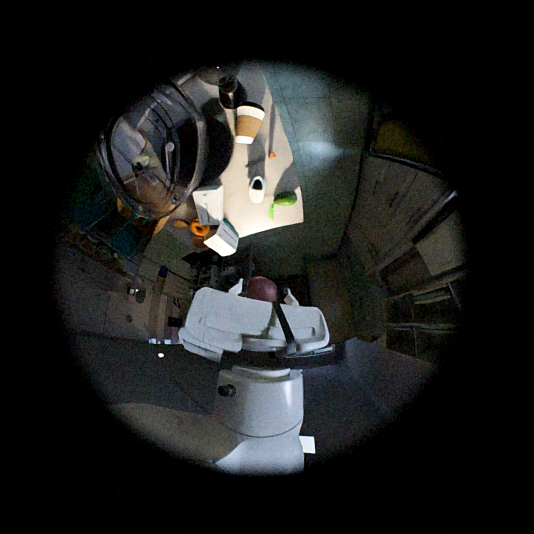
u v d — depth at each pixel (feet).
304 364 5.526
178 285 10.006
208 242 1.161
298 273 9.226
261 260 7.082
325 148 0.822
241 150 0.425
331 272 5.315
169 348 4.662
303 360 5.837
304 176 1.994
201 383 2.213
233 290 0.456
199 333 0.228
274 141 0.332
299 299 9.194
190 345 0.202
